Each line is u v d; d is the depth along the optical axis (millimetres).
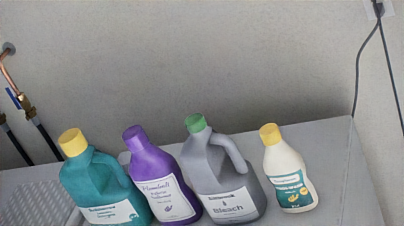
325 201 1275
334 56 1582
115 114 1916
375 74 1581
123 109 1893
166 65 1744
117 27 1704
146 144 1293
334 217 1226
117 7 1662
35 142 2102
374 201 1589
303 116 1731
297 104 1711
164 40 1692
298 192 1246
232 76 1709
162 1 1614
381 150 1733
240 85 1721
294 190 1245
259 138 1558
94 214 1429
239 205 1280
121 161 1733
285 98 1709
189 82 1761
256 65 1665
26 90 1954
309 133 1489
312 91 1670
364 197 1476
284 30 1574
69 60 1826
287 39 1588
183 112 1838
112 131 1966
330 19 1517
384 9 1445
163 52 1718
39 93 1947
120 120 1926
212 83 1742
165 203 1361
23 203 1758
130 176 1433
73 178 1370
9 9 1761
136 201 1406
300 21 1545
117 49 1753
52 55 1831
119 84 1834
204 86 1756
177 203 1355
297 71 1642
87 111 1940
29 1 1724
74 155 1345
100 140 2007
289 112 1736
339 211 1236
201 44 1669
